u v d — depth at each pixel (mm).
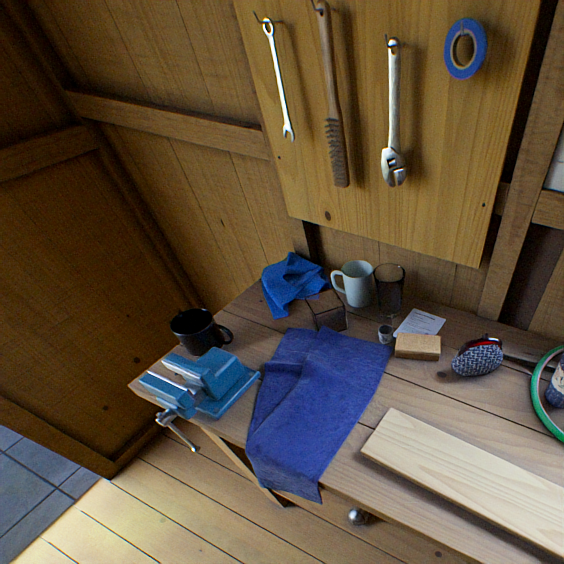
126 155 1089
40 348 1145
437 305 917
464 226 717
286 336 829
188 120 842
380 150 677
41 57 896
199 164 984
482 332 857
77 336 1228
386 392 738
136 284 1346
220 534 1387
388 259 940
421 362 792
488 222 689
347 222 841
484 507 571
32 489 1486
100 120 973
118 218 1210
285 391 729
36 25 864
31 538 1367
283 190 853
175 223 1245
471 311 948
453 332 855
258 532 1395
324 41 552
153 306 1440
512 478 602
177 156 998
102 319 1282
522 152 590
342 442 659
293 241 994
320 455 641
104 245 1202
